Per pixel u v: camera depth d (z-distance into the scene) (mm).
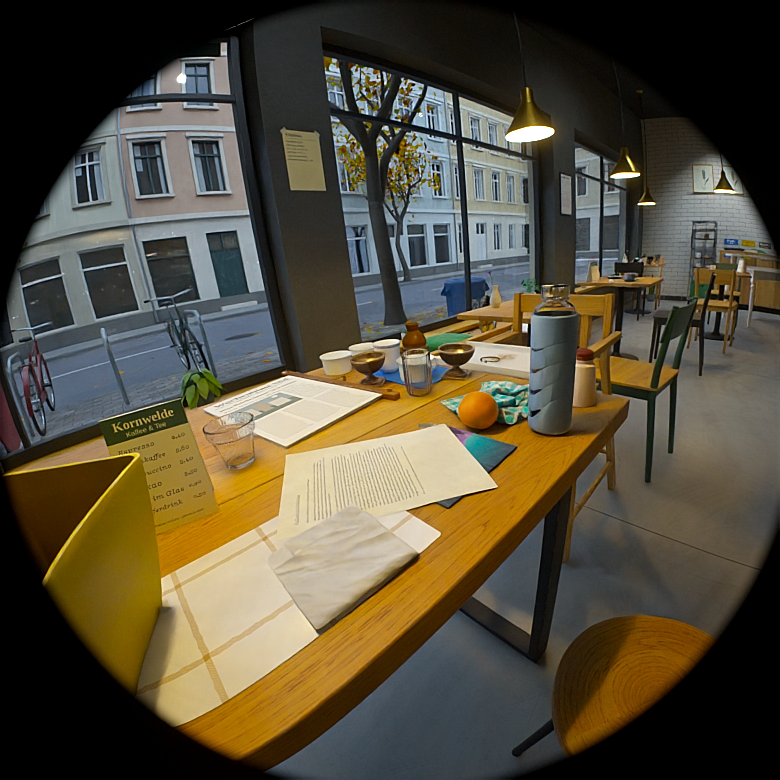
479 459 537
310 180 1740
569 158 3565
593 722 392
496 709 781
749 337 3438
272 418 767
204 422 810
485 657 919
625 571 1110
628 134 4822
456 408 711
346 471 550
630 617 536
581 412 651
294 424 723
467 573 349
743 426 1817
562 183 3532
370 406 793
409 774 652
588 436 567
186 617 318
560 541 727
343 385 908
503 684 840
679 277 5768
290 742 225
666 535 1219
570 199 3718
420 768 665
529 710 764
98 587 215
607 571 1124
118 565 248
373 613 315
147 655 276
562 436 578
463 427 649
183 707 231
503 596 1101
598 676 457
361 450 608
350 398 822
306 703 241
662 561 1115
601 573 1121
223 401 913
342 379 1010
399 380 934
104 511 239
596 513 1395
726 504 1294
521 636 937
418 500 461
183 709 229
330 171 1803
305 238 1795
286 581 356
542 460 520
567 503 700
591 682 451
